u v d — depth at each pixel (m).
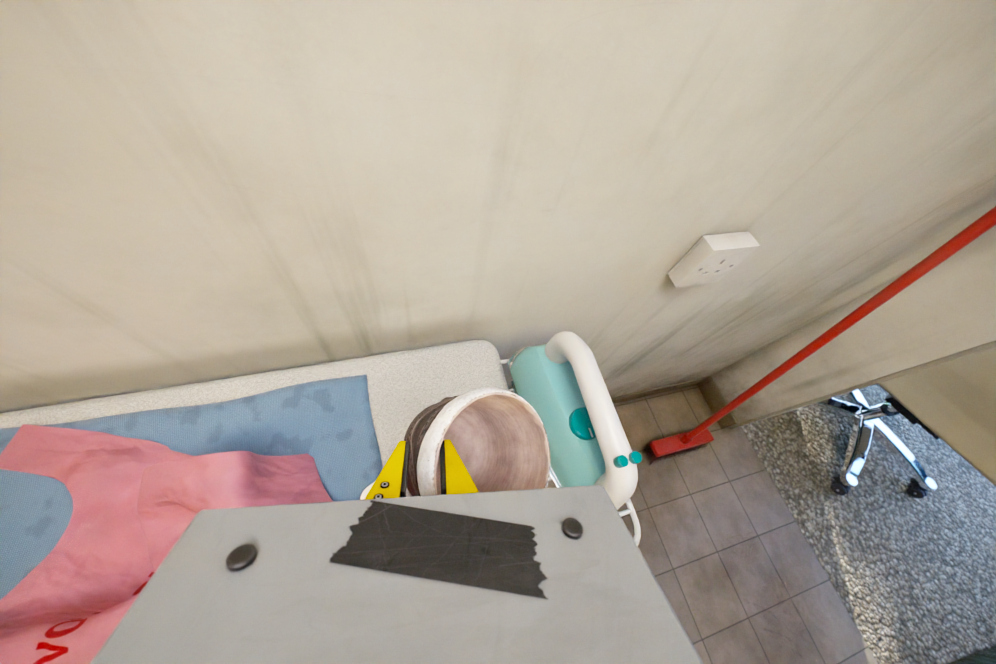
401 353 0.501
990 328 0.779
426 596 0.080
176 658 0.066
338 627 0.073
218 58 0.194
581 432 0.418
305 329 0.444
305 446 0.419
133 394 0.420
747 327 0.974
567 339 0.425
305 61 0.205
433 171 0.290
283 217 0.293
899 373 0.964
